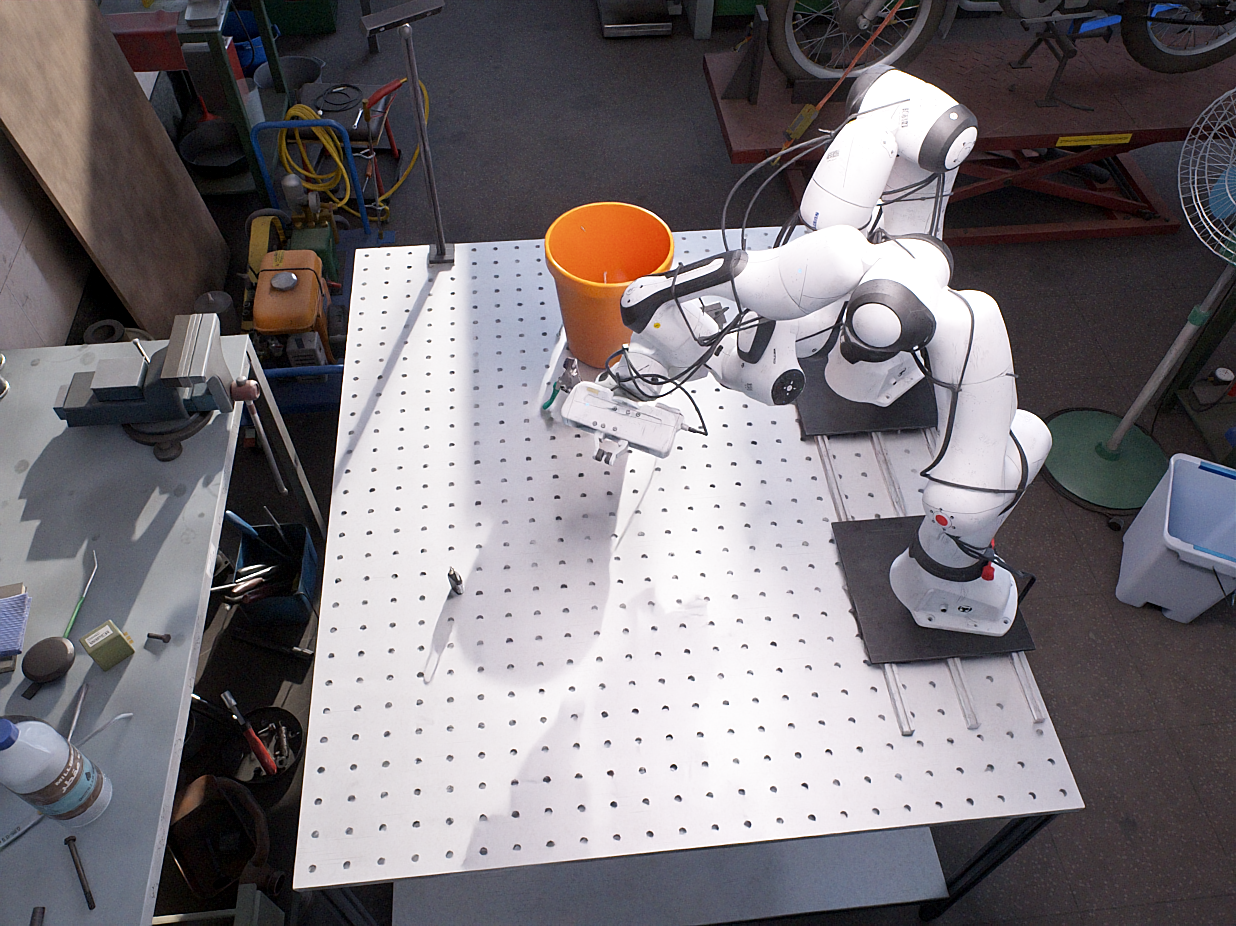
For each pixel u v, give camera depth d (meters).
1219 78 3.454
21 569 1.551
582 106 4.163
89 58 2.704
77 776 1.240
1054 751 1.580
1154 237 3.681
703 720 1.603
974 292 1.329
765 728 1.596
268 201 3.491
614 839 1.494
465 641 1.685
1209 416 2.966
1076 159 3.424
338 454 1.935
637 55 4.426
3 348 2.373
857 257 1.351
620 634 1.698
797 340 1.640
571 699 1.622
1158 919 2.187
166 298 2.962
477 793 1.522
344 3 4.675
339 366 2.565
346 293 3.139
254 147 3.017
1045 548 2.801
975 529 1.412
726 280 1.450
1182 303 3.455
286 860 1.940
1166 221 3.667
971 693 1.619
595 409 1.646
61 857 1.281
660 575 1.774
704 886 2.000
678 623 1.713
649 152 3.965
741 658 1.674
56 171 2.453
